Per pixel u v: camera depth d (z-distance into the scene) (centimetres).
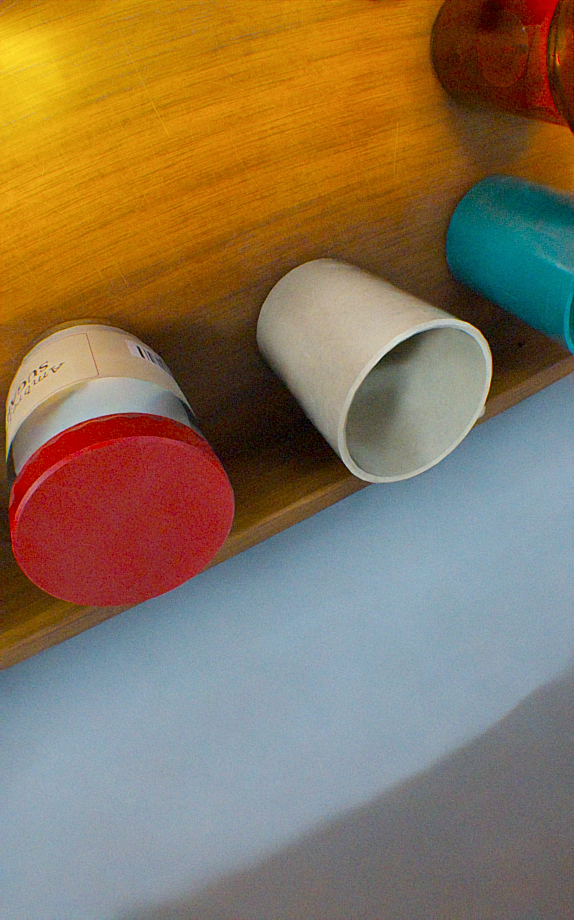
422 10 20.1
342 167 23.7
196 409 28.6
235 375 28.3
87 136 18.6
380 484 31.6
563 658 21.5
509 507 28.0
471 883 16.3
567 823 16.8
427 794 19.2
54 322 22.6
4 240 19.6
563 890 15.1
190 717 24.1
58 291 21.8
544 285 22.6
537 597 24.0
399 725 21.5
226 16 17.7
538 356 30.9
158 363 22.0
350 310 21.1
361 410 27.6
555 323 23.1
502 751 19.6
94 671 27.1
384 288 22.0
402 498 30.4
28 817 21.8
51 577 17.4
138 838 20.3
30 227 19.8
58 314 22.4
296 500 27.6
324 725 22.4
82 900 18.6
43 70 16.5
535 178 28.3
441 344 24.3
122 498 16.7
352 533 29.6
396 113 22.9
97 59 17.0
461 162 25.9
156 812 21.1
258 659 25.5
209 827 20.2
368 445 25.3
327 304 22.2
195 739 23.2
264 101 20.4
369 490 31.5
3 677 28.0
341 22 19.4
